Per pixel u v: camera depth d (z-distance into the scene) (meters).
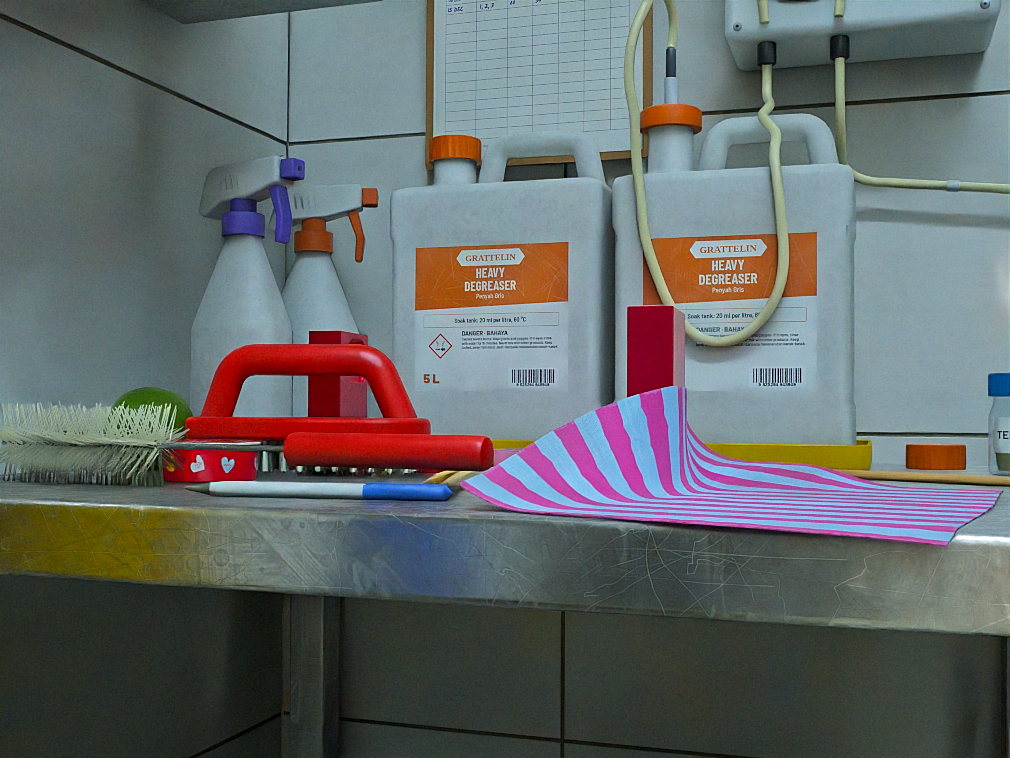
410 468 0.591
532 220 0.927
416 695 1.154
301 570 0.524
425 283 0.957
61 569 0.565
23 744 0.835
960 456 0.913
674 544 0.472
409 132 1.169
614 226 0.909
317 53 1.204
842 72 0.953
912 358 1.015
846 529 0.446
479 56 1.122
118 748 0.940
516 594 0.492
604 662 1.095
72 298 0.888
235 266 0.928
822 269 0.858
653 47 1.093
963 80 1.006
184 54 1.031
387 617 1.166
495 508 0.535
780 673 1.044
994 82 0.998
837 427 0.850
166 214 1.006
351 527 0.517
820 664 1.033
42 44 0.854
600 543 0.481
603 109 1.082
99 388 0.919
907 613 0.443
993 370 0.994
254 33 1.146
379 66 1.181
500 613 1.128
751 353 0.873
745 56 1.011
